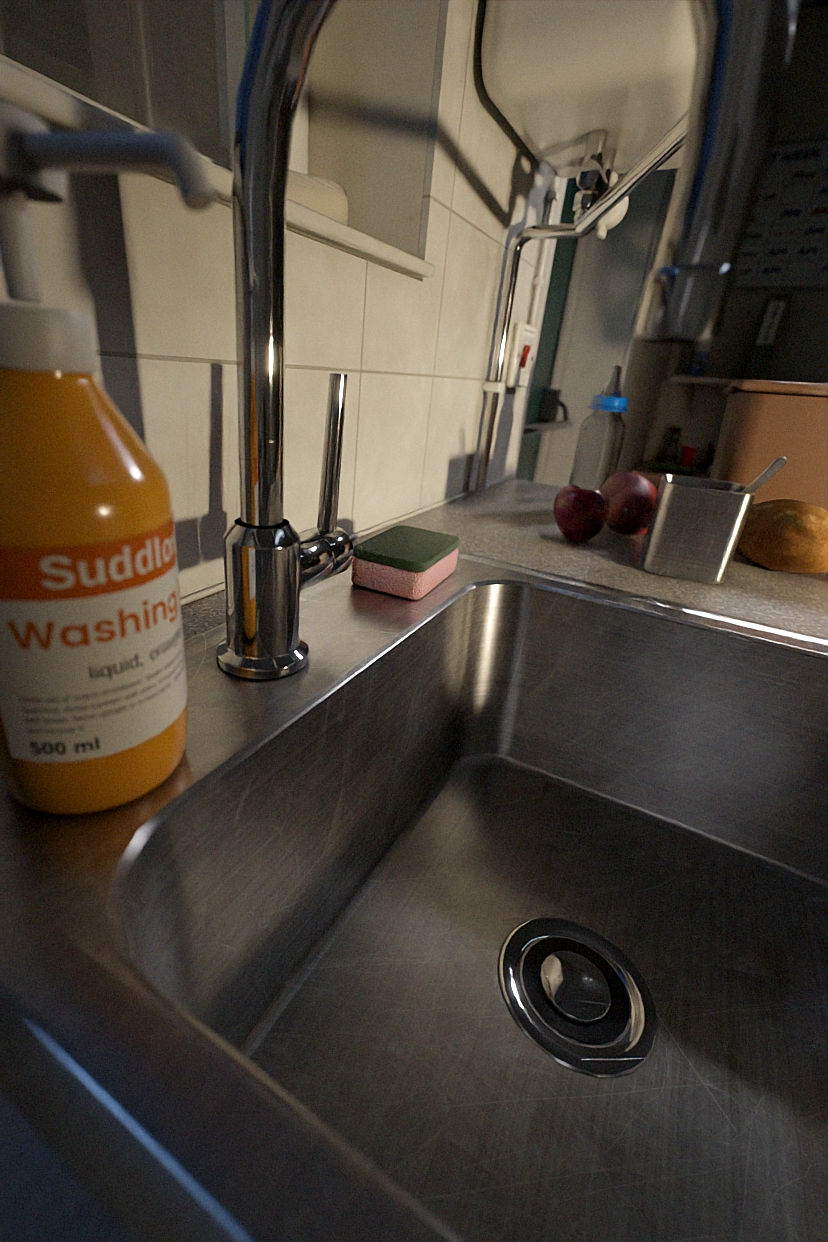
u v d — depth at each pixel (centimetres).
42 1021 14.1
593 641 45.7
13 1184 12.0
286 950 31.1
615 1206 25.0
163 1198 11.6
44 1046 13.7
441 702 45.1
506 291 69.7
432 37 47.6
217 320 34.6
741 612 45.3
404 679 37.6
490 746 52.4
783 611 46.3
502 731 51.8
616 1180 25.7
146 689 19.3
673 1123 27.8
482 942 35.5
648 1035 31.2
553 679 48.3
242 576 27.9
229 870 24.9
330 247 41.7
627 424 211.9
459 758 51.6
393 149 51.8
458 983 33.0
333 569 33.2
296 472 45.4
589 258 161.1
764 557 55.9
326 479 32.4
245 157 21.6
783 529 53.8
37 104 22.8
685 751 44.4
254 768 25.0
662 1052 30.6
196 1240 11.1
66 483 15.6
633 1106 28.3
